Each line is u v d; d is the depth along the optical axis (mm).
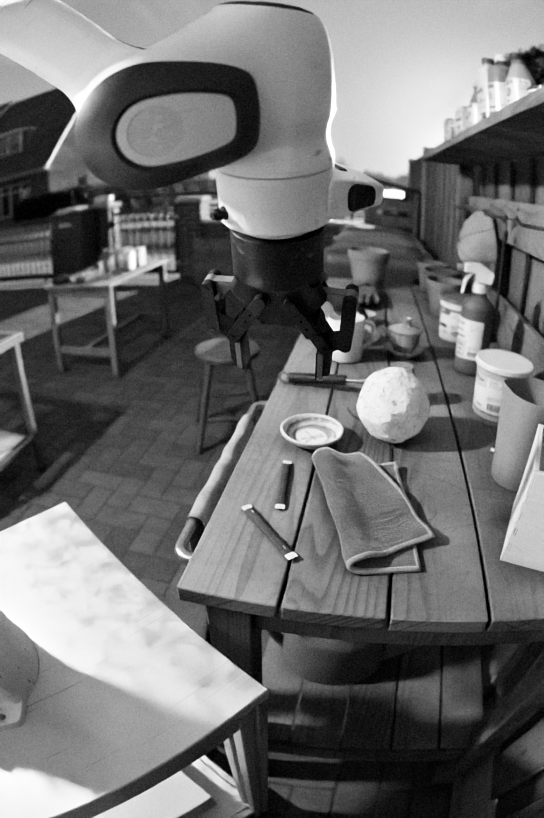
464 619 403
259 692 366
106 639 411
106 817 488
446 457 682
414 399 668
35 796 213
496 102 723
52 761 260
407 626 418
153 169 241
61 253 5371
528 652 697
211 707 347
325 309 1417
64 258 5393
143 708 339
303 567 489
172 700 351
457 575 462
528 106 400
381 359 1046
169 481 1955
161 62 207
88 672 368
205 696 359
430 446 712
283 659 874
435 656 863
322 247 360
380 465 655
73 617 432
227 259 5093
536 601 406
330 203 319
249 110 236
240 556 504
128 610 452
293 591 456
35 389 2779
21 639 362
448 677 803
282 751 718
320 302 392
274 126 257
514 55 576
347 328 404
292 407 834
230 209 317
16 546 522
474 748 597
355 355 1015
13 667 320
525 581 437
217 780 686
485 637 456
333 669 789
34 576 480
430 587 450
